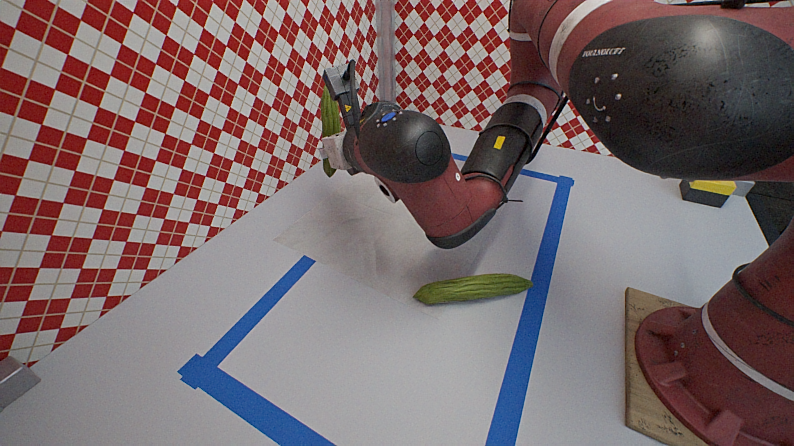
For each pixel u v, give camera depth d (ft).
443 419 1.291
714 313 1.205
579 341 1.538
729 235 2.081
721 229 2.126
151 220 1.769
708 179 0.896
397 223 2.210
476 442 1.230
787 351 0.995
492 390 1.373
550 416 1.294
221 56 1.851
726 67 0.718
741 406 1.141
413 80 3.335
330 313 1.677
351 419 1.296
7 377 1.328
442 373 1.432
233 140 2.073
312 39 2.416
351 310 1.690
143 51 1.520
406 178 1.249
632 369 1.391
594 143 2.890
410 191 1.308
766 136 0.739
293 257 1.989
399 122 1.214
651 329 1.480
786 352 0.997
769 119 0.719
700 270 1.862
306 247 2.050
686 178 0.903
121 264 1.699
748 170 0.825
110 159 1.526
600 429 1.257
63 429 1.284
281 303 1.730
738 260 1.916
